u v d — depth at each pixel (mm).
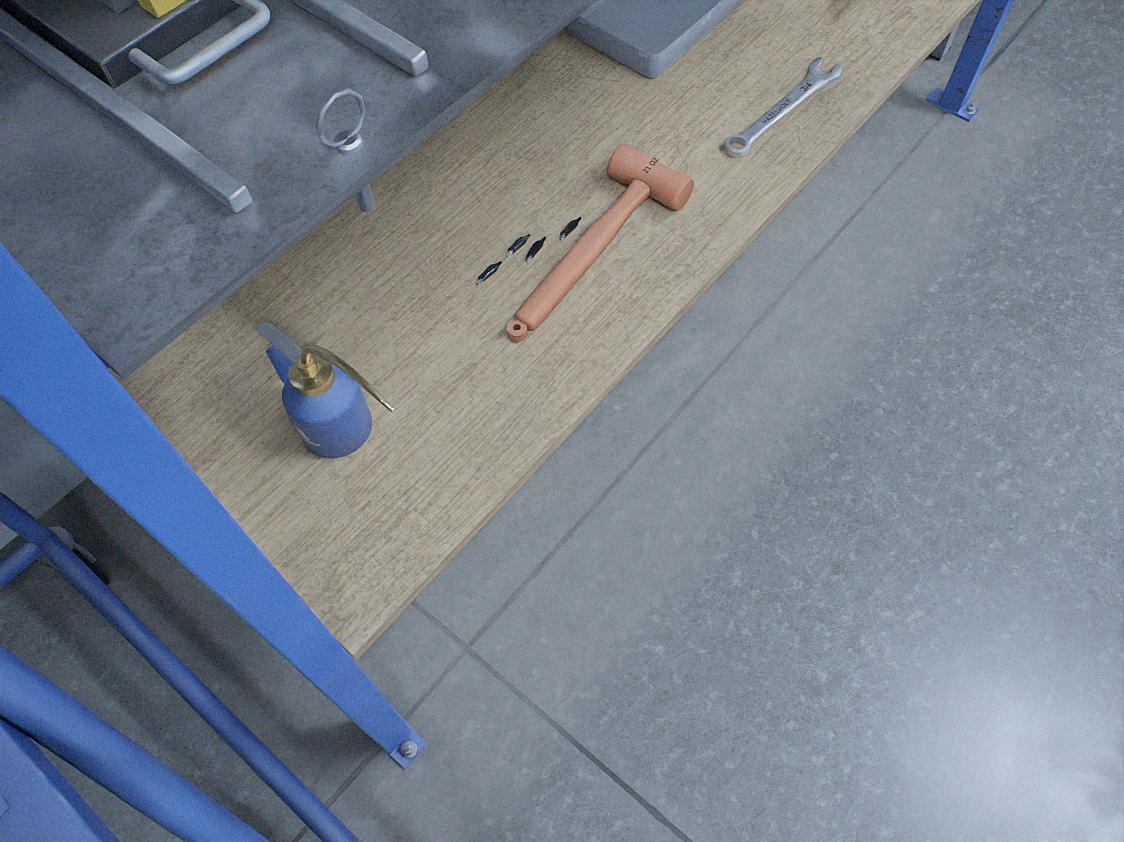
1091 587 1265
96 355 440
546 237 1108
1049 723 1178
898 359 1447
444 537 921
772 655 1222
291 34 540
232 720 1045
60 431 422
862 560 1286
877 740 1169
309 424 900
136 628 1096
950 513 1319
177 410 995
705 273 1080
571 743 1169
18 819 425
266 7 531
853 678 1207
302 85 519
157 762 515
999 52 1788
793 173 1156
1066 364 1440
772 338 1468
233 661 1223
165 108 511
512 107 1215
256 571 634
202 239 466
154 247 463
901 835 1115
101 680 1212
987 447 1370
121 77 517
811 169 1159
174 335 444
